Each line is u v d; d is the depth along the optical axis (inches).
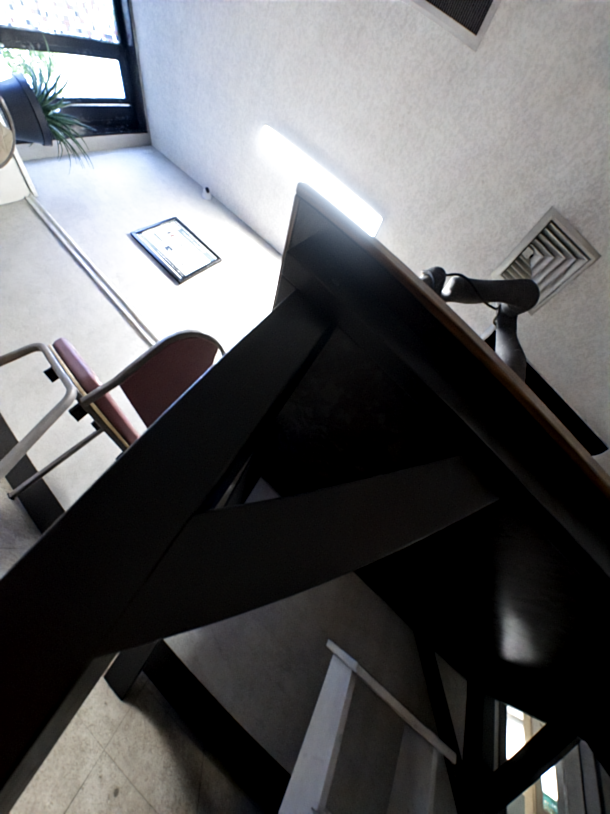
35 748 4.23
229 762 26.76
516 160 39.52
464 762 31.09
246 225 87.88
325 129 56.28
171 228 70.86
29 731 4.03
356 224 14.21
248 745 28.15
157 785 17.75
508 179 41.62
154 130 88.64
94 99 73.63
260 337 11.73
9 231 49.86
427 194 51.40
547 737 25.91
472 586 26.44
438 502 11.09
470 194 46.60
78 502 6.21
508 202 43.40
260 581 7.09
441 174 47.85
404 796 19.63
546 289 46.15
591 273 40.45
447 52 37.39
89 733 16.50
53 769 12.70
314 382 24.15
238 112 66.19
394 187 54.67
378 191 57.24
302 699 32.56
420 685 38.49
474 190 45.83
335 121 54.07
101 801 13.56
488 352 12.99
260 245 84.57
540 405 12.71
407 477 11.10
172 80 71.93
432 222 53.80
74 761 14.09
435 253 56.97
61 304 46.81
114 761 16.44
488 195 44.83
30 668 4.45
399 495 10.45
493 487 13.17
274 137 62.34
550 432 12.56
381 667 37.97
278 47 51.63
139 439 7.62
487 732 31.61
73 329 45.42
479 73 36.49
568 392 53.14
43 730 4.18
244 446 9.10
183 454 7.95
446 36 36.35
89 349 44.89
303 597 39.23
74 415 22.99
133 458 7.30
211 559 6.90
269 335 12.02
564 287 44.07
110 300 51.82
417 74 41.38
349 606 41.00
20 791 4.74
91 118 75.42
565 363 50.70
